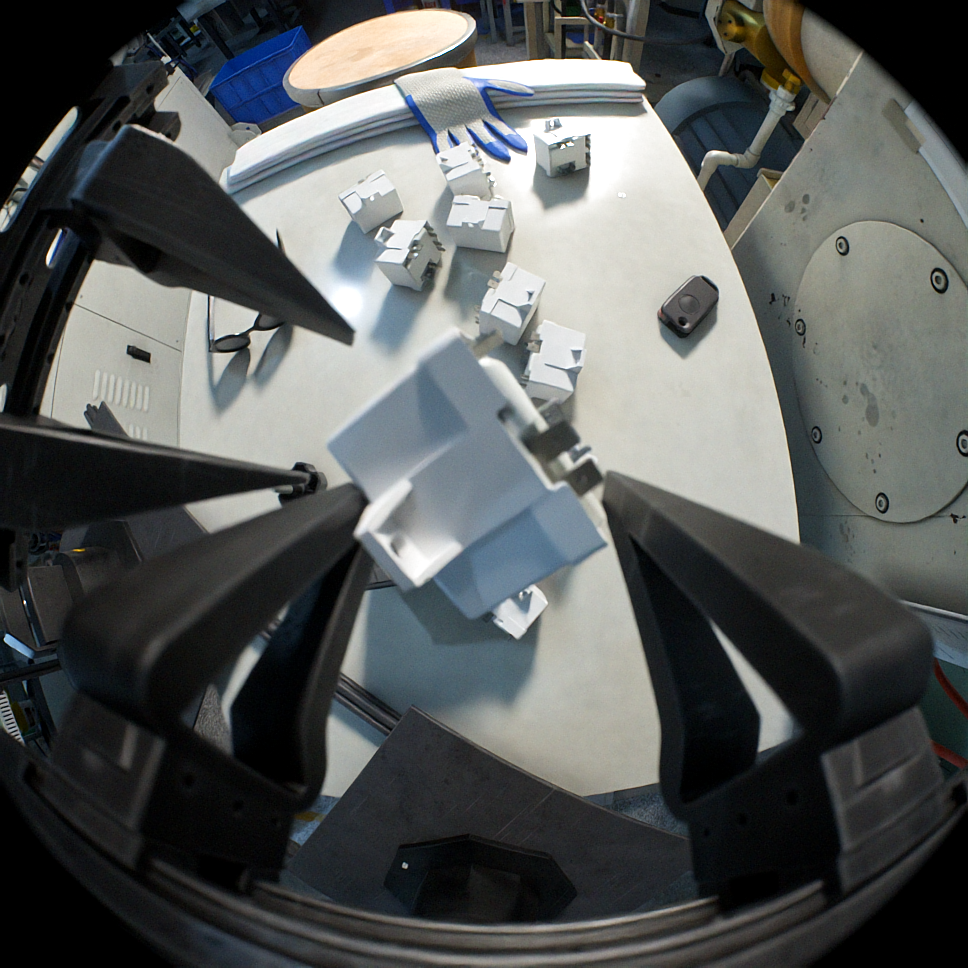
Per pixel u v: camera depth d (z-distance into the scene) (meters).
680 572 0.060
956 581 0.147
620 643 0.330
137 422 0.807
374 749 0.347
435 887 0.268
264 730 0.057
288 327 0.376
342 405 0.364
